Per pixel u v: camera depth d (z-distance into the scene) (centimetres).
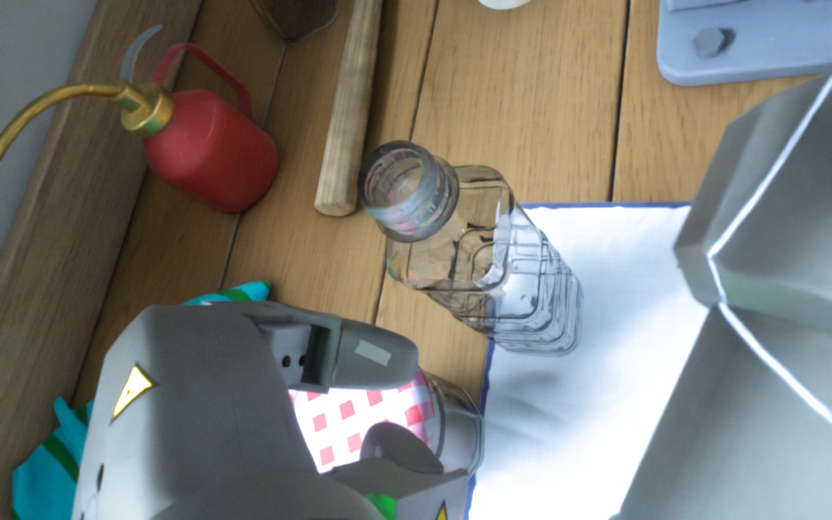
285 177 51.3
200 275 51.9
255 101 56.2
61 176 52.2
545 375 36.4
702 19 38.0
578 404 35.0
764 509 5.2
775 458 5.3
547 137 41.7
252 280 49.1
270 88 55.9
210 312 16.4
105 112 55.6
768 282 5.3
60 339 52.5
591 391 35.0
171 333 14.1
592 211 38.5
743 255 5.8
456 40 48.0
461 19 48.5
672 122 38.2
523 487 34.9
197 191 48.4
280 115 54.1
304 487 9.9
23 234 49.6
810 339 5.4
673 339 34.0
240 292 46.1
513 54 45.2
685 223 7.2
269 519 8.7
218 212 53.5
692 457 6.1
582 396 35.1
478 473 36.2
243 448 11.6
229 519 8.8
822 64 34.3
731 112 36.8
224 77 51.1
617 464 33.2
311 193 49.4
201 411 12.0
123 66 43.3
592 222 38.2
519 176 41.6
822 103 5.5
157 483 10.6
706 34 36.7
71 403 53.7
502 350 38.0
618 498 32.6
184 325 14.7
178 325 14.6
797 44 34.9
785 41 35.3
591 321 36.3
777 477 5.2
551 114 42.1
